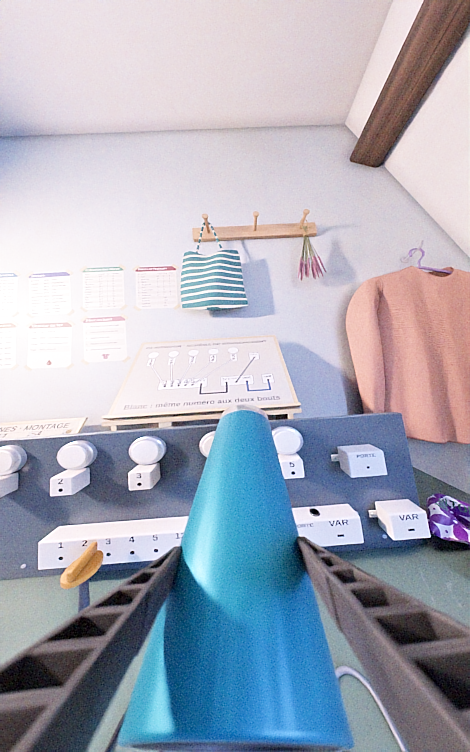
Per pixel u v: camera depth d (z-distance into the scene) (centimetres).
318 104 61.7
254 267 60.4
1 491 25.8
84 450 27.3
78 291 58.7
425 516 25.3
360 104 60.7
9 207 61.6
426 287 52.9
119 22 45.8
